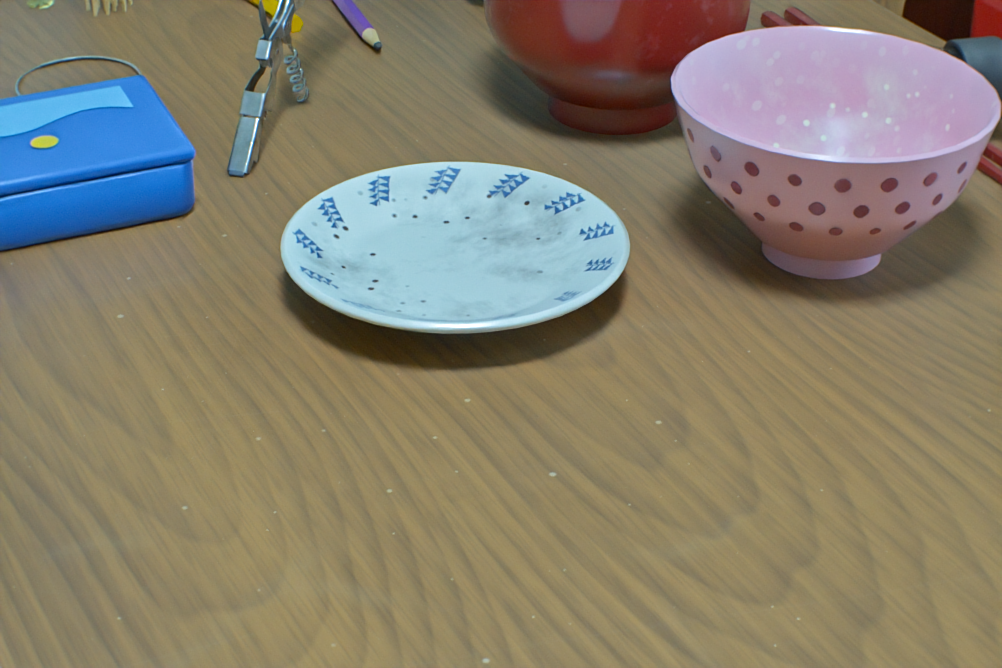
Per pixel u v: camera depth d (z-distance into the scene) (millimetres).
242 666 515
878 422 617
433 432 611
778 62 731
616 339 659
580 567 553
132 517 571
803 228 660
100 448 602
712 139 657
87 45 875
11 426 612
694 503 580
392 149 783
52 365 643
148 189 719
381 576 549
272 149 783
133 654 519
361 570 551
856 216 650
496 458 599
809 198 648
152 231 723
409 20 900
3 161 709
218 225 727
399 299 664
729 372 642
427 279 677
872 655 520
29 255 707
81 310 673
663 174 766
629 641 525
